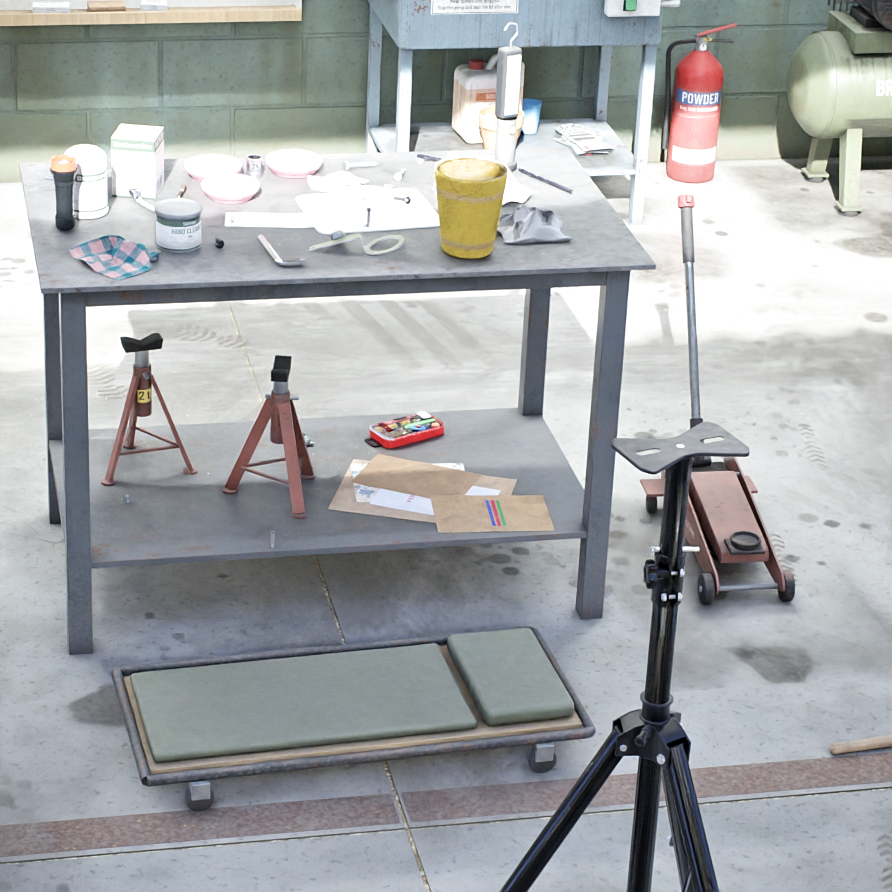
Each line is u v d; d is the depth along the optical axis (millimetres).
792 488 6030
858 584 5606
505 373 6573
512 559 5644
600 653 5283
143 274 4864
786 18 8021
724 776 4875
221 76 7714
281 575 5532
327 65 7769
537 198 5346
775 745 4985
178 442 5458
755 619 5443
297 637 5290
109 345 6629
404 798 4760
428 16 7179
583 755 4922
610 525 5815
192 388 6405
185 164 5355
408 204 5267
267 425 5728
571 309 6988
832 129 7678
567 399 6441
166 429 5686
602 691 5144
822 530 5837
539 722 4880
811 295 7158
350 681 4946
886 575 5650
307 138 7860
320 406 6339
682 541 3592
